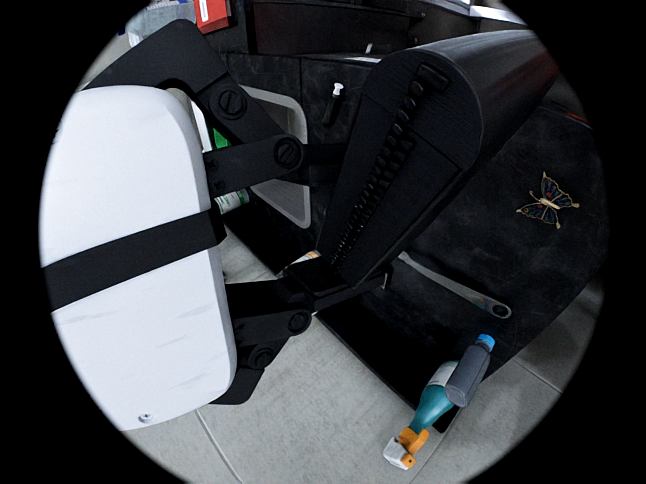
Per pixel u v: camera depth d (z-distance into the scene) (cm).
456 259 37.6
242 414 47.1
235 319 8.2
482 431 43.8
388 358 54.5
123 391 5.8
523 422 43.6
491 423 44.7
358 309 64.1
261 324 8.8
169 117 5.3
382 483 38.2
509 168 26.6
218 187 7.0
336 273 9.9
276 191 79.9
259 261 79.2
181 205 5.9
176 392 6.8
